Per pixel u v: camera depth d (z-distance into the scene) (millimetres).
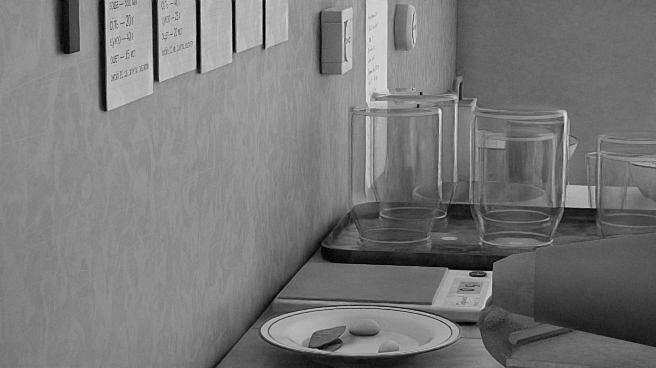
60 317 966
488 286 1564
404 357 1350
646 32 3369
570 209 1976
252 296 1498
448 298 1514
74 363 994
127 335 1104
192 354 1283
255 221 1501
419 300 1494
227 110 1376
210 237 1330
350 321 1448
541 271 859
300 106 1705
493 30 3423
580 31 3392
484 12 3420
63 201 965
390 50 2398
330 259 1741
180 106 1224
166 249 1197
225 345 1395
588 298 850
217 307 1362
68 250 977
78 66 985
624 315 846
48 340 946
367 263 1725
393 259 1719
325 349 1376
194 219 1276
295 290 1533
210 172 1323
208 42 1288
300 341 1399
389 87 2399
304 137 1733
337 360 1340
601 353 901
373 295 1514
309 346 1373
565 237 1868
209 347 1338
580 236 1876
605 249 857
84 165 1002
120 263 1083
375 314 1453
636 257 847
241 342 1424
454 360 1368
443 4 3145
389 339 1412
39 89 918
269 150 1554
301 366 1349
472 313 1478
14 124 881
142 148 1127
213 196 1336
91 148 1015
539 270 860
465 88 3453
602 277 848
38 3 913
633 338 857
